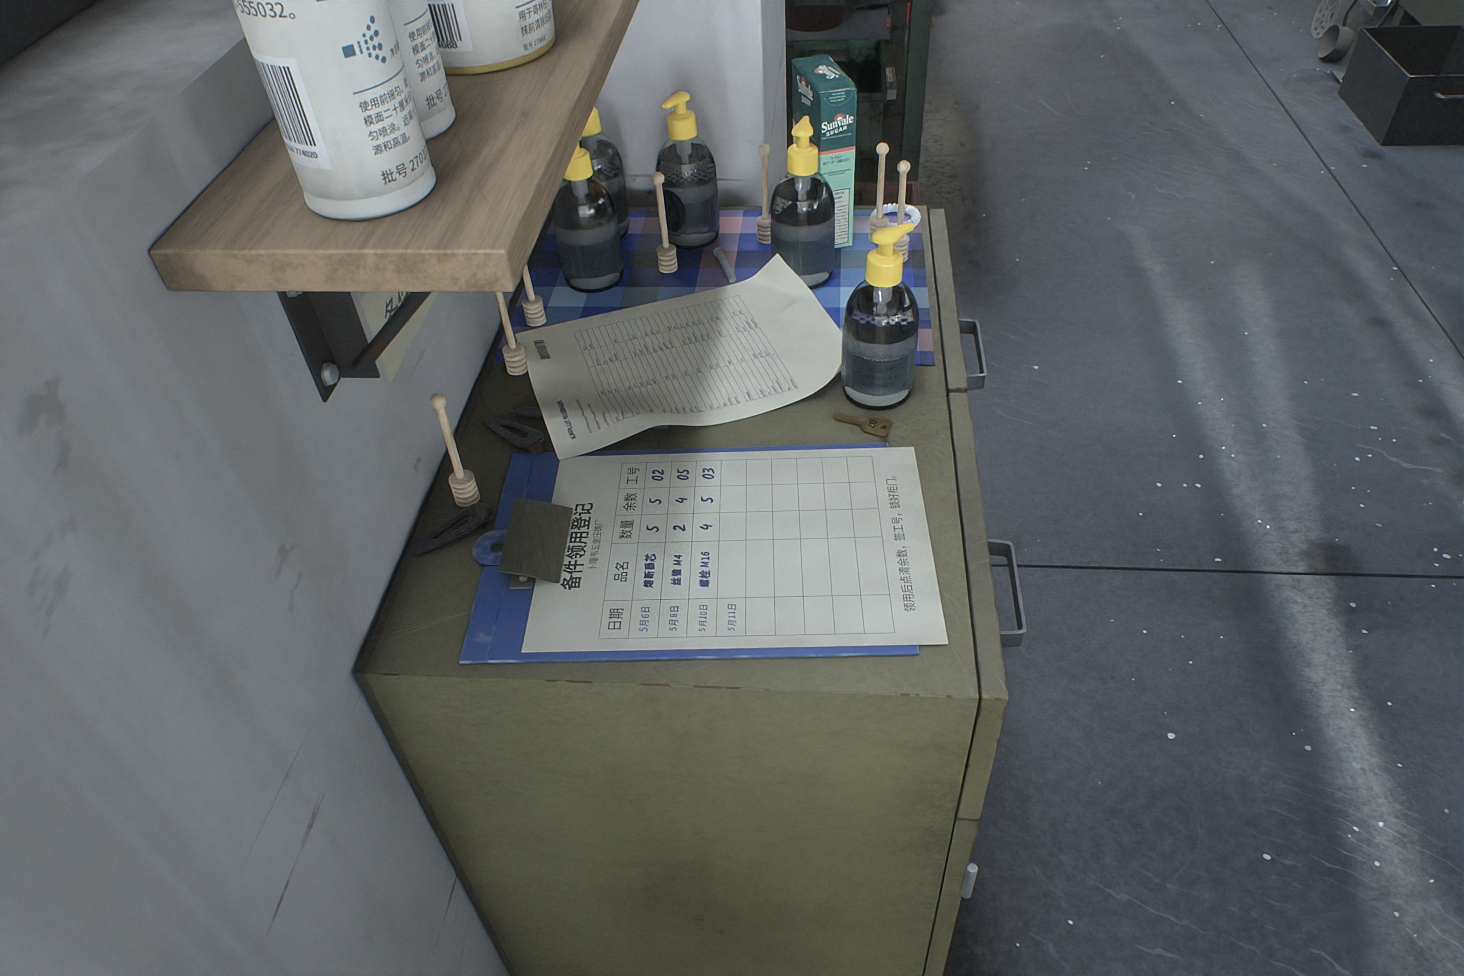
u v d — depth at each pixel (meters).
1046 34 4.002
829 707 0.707
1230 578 1.973
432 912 0.896
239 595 0.590
